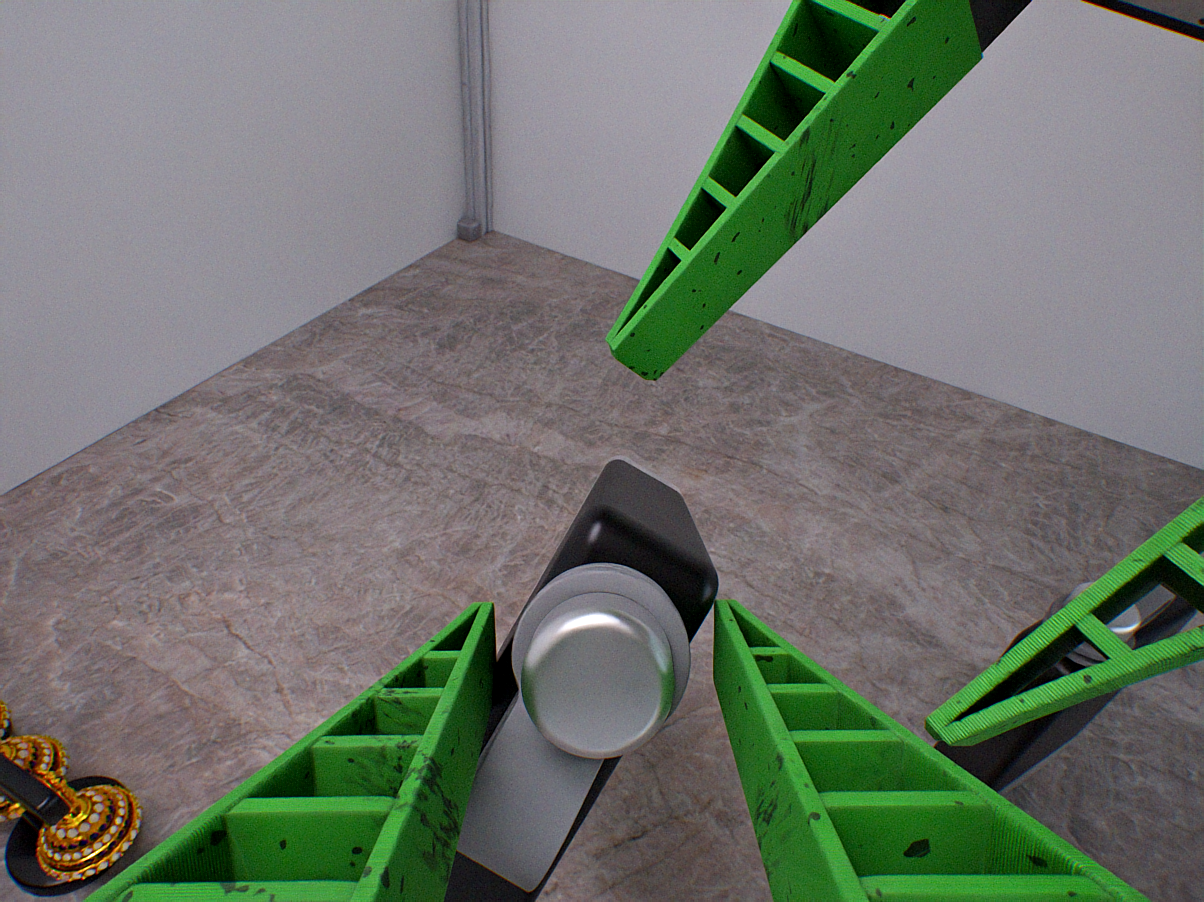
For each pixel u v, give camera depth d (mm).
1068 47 510
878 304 672
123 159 487
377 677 421
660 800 382
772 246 151
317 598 458
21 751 329
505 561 490
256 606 451
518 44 707
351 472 541
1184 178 517
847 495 561
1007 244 594
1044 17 507
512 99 742
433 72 699
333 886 69
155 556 473
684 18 621
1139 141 518
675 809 379
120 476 522
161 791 368
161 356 564
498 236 835
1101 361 607
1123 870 373
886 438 616
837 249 663
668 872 357
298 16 557
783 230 150
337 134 629
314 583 466
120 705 399
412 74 677
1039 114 538
